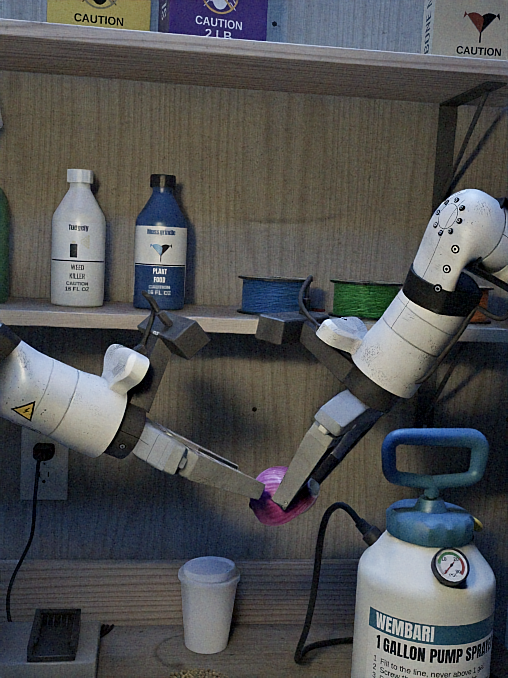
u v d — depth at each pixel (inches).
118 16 42.24
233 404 50.85
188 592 47.41
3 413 30.12
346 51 40.60
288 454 51.66
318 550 43.06
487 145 50.96
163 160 48.65
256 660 47.38
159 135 48.45
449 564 37.74
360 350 32.97
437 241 30.81
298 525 52.27
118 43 39.23
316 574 43.34
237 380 50.71
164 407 50.34
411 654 38.16
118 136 48.17
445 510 40.20
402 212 50.79
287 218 49.95
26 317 40.16
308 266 50.44
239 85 47.54
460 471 53.21
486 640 39.11
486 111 50.71
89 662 43.17
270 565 51.48
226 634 48.25
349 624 52.51
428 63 41.17
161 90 48.18
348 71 42.43
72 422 30.55
